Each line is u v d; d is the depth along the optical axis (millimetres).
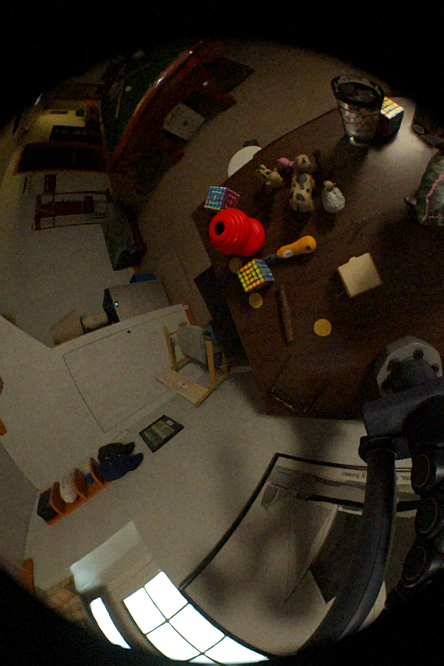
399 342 222
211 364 1087
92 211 1651
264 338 467
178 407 1312
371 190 148
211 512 388
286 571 148
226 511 380
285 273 351
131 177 1562
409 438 119
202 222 421
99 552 226
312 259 297
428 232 109
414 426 116
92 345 1102
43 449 643
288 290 365
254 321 465
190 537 306
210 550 256
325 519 238
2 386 500
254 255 378
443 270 115
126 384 1280
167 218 1533
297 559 168
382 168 105
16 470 397
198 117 617
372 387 304
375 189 141
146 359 1461
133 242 1795
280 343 439
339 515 228
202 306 1776
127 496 506
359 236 212
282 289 351
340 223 224
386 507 85
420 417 112
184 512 406
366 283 216
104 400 1111
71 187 1303
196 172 1054
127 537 334
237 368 1556
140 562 297
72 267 1565
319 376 397
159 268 1985
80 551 191
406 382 173
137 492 527
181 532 327
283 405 519
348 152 126
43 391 752
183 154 978
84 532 285
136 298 1722
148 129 529
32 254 1088
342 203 180
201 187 1118
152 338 1536
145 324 1496
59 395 844
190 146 909
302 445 531
